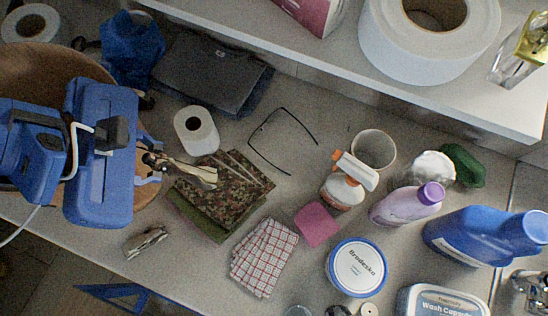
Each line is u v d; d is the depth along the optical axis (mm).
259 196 793
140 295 1447
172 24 944
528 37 381
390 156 768
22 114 354
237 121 889
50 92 658
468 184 802
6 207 803
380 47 401
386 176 844
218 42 931
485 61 438
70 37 969
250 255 758
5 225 1670
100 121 391
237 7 461
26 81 611
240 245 771
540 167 852
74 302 876
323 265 771
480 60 438
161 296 1447
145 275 757
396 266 772
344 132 883
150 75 929
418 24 456
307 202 819
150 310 1552
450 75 407
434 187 592
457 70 400
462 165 816
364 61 435
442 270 771
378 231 798
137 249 749
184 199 797
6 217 796
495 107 416
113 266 763
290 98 914
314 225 779
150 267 763
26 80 610
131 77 882
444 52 377
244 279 745
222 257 773
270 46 450
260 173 838
